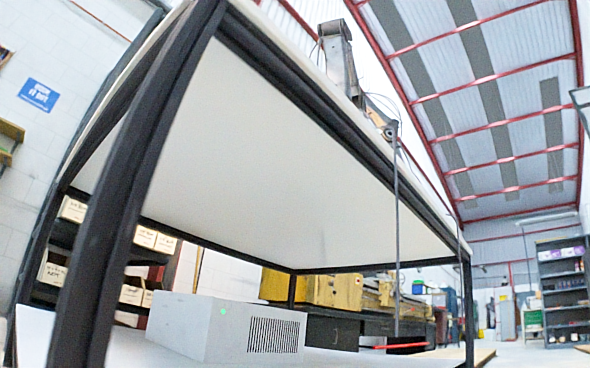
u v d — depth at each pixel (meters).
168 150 0.711
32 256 0.839
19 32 1.652
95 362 0.162
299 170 0.750
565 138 9.172
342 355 1.302
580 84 7.208
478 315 11.855
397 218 0.517
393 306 3.188
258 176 0.799
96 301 0.181
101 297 0.178
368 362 1.056
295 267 1.905
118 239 0.198
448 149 11.313
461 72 8.706
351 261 1.612
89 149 0.663
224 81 0.487
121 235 0.200
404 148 8.783
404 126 9.482
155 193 0.984
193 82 0.491
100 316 0.174
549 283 4.181
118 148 0.210
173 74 0.272
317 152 0.668
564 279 4.041
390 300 3.149
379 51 8.602
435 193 11.278
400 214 0.950
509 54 7.675
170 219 1.243
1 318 1.315
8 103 1.589
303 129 0.596
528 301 6.054
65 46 1.973
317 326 2.060
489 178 11.917
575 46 6.650
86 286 0.171
